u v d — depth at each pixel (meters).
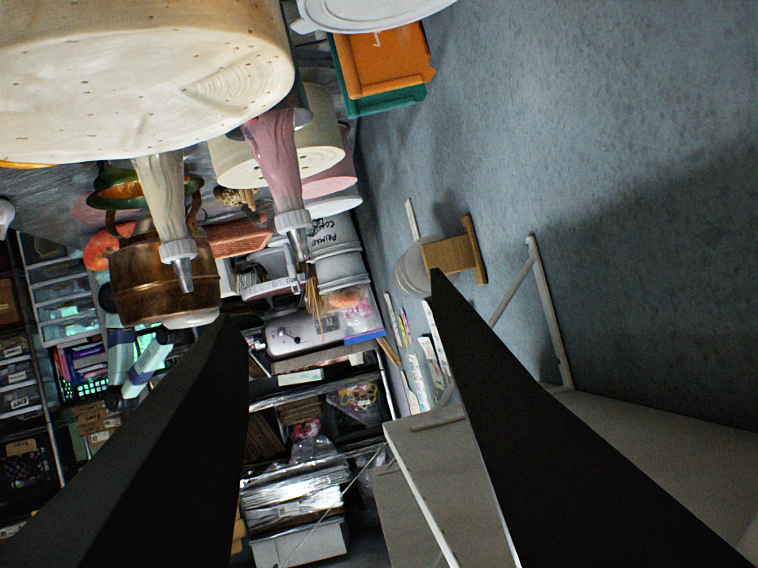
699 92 0.411
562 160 0.644
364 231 3.099
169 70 0.291
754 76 0.361
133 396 2.686
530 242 0.781
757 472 0.365
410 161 1.460
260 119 0.792
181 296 1.380
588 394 0.714
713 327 0.459
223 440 0.119
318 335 3.192
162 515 0.099
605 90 0.527
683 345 0.505
